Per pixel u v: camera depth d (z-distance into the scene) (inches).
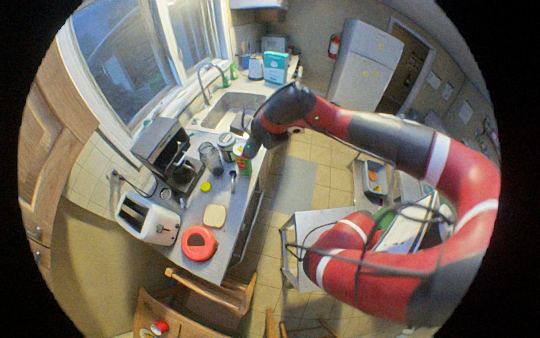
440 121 48.69
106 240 15.88
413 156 5.19
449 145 2.89
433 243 4.20
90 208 12.66
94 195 13.70
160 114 28.97
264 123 13.01
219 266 18.88
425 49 37.88
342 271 6.40
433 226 4.59
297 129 13.57
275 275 44.95
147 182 26.86
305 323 32.42
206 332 15.41
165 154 21.91
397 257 3.52
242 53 53.33
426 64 34.18
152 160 15.26
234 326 23.18
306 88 9.84
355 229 12.66
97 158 13.93
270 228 54.85
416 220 3.65
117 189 19.05
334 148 74.67
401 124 6.02
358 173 57.26
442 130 44.54
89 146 11.92
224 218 22.60
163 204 24.27
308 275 11.11
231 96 44.91
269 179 66.23
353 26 36.90
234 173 27.39
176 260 18.94
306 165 69.32
